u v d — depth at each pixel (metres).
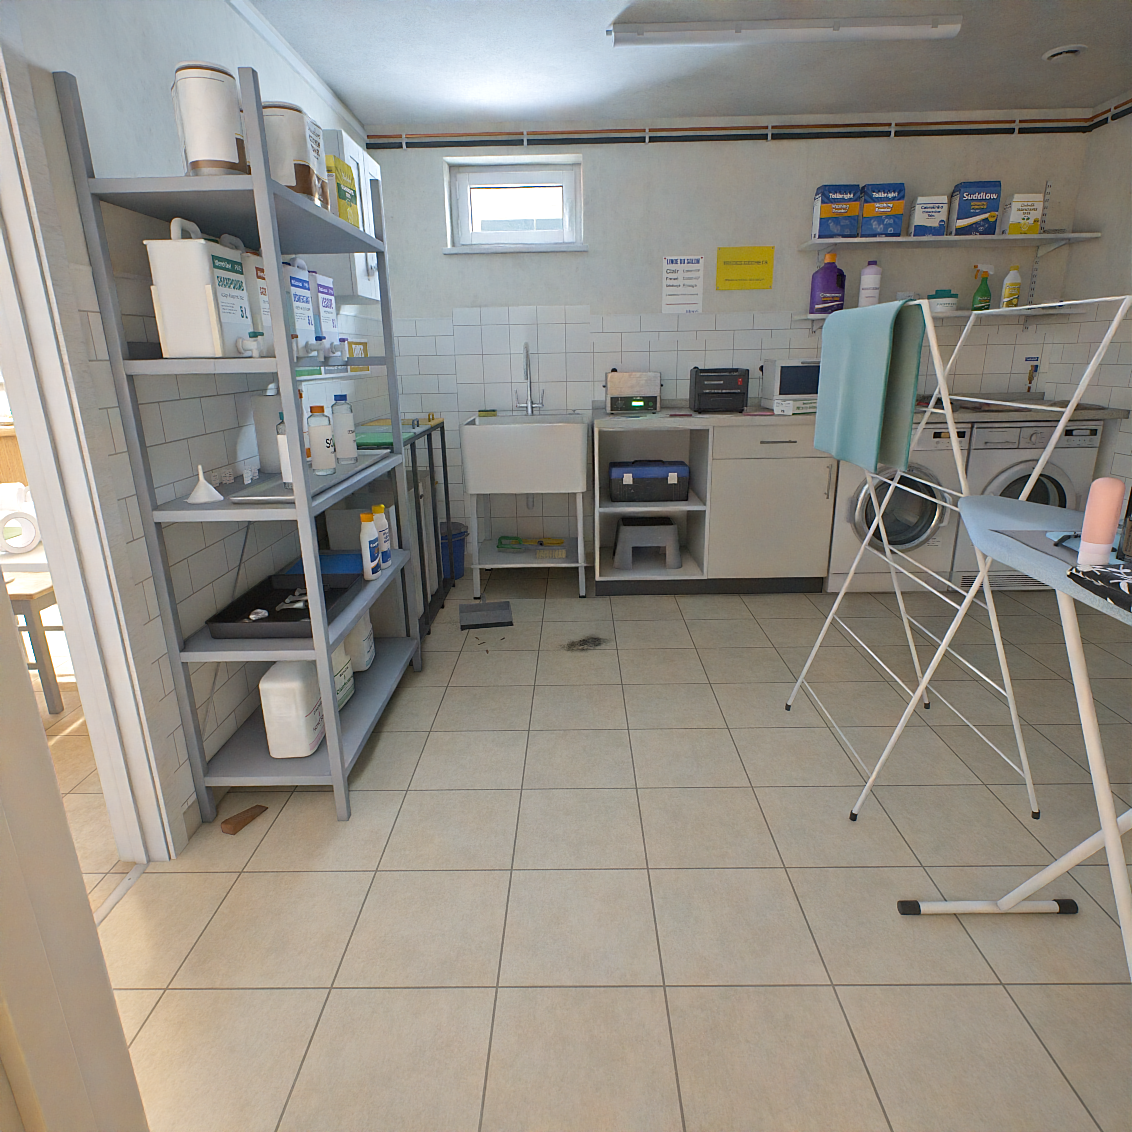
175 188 1.453
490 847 1.785
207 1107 1.177
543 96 3.150
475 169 3.700
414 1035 1.295
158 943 1.510
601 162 3.529
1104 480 1.008
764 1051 1.253
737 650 2.929
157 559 1.685
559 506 4.036
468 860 1.741
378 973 1.426
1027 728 2.291
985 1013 1.316
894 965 1.422
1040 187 3.541
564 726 2.358
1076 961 1.423
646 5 2.341
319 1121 1.152
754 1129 1.128
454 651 2.973
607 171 3.540
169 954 1.482
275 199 1.547
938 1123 1.131
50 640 3.174
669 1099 1.175
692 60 2.791
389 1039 1.288
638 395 3.478
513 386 3.844
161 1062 1.254
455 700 2.550
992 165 3.515
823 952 1.456
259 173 1.442
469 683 2.680
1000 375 3.802
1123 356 3.266
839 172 3.531
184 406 1.849
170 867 1.736
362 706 2.224
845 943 1.477
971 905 1.540
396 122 3.462
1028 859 1.708
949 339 3.751
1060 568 1.037
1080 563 1.049
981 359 3.779
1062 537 1.153
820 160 3.516
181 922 1.565
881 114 3.456
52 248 1.377
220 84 1.467
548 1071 1.225
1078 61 2.873
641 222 3.606
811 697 2.522
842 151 3.504
